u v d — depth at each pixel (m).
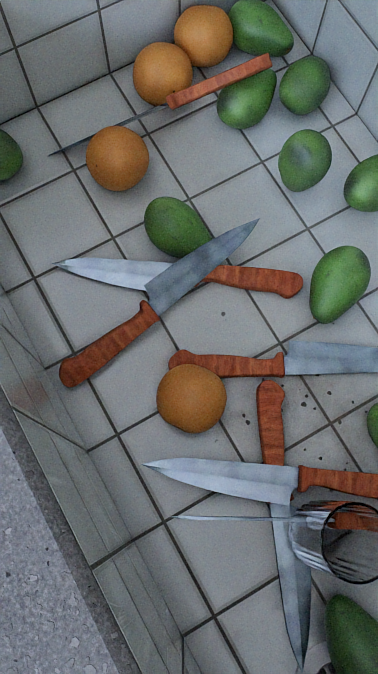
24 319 0.668
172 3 0.708
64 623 0.310
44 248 0.692
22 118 0.739
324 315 0.633
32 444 0.352
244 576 0.597
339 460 0.628
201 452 0.629
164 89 0.695
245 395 0.646
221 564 0.600
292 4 0.751
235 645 0.580
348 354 0.652
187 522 0.610
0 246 0.692
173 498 0.617
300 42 0.771
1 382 0.360
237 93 0.686
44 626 0.310
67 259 0.688
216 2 0.745
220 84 0.675
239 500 0.616
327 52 0.734
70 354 0.658
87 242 0.694
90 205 0.707
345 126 0.737
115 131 0.655
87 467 0.551
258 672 0.573
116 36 0.708
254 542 0.605
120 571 0.419
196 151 0.727
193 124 0.737
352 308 0.673
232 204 0.708
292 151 0.637
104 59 0.731
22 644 0.307
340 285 0.624
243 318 0.670
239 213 0.705
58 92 0.740
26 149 0.727
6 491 0.328
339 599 0.563
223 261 0.688
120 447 0.631
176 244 0.649
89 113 0.741
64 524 0.330
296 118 0.740
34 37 0.648
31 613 0.311
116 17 0.683
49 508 0.329
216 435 0.634
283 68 0.760
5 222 0.700
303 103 0.697
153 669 0.348
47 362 0.655
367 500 0.617
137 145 0.660
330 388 0.648
